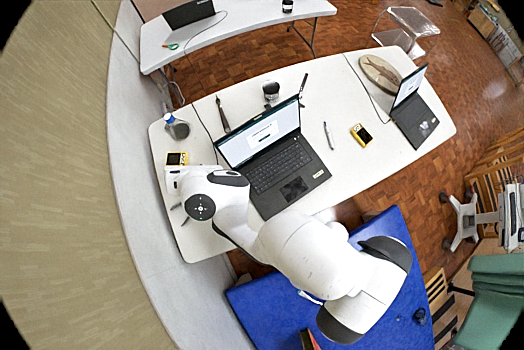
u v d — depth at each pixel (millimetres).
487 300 581
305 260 260
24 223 177
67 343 137
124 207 591
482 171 1186
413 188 1522
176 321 532
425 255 1375
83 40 494
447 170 1533
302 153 862
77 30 435
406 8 1126
